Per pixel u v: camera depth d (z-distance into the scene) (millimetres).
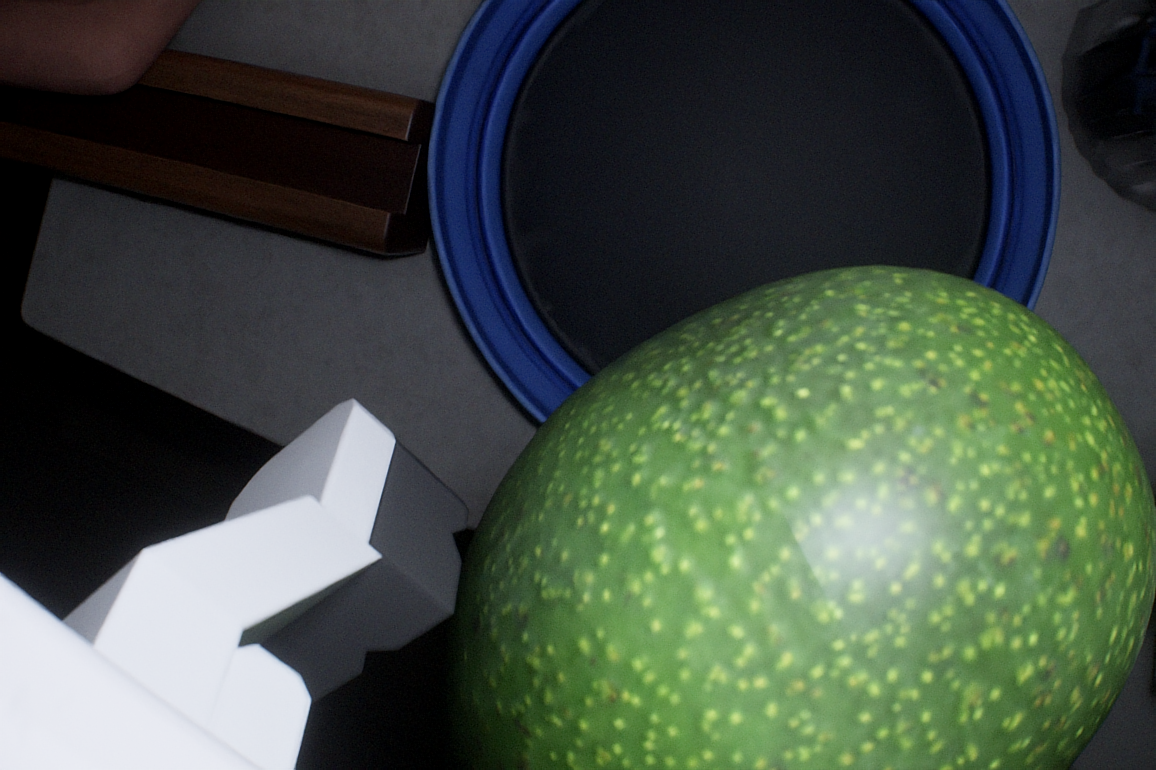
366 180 312
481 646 85
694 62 311
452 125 311
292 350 354
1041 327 80
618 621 73
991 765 68
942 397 71
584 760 76
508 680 81
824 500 69
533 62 321
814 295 82
